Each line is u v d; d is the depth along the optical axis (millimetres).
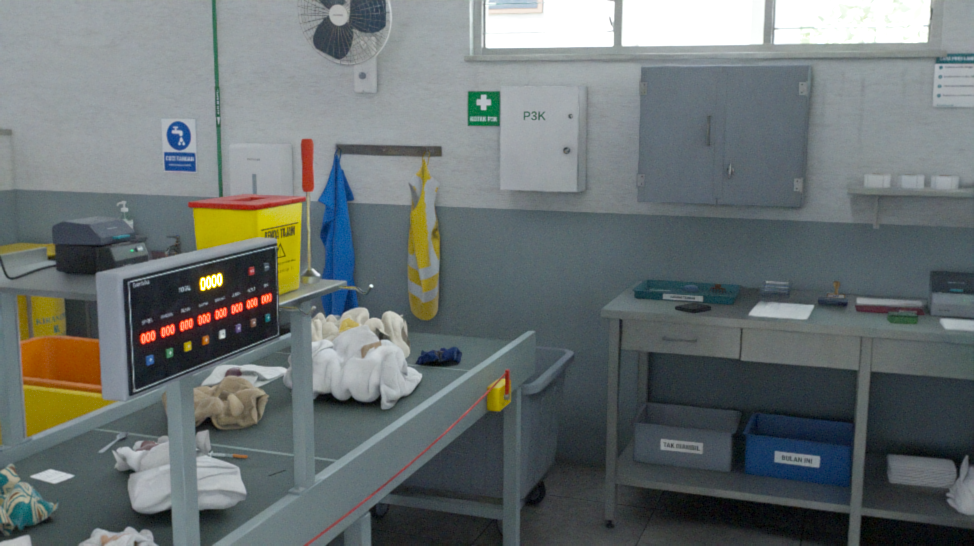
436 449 2997
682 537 4117
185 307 1726
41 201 5752
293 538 2235
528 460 3973
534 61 4709
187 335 1736
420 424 2872
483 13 4828
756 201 4203
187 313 1732
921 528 4215
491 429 3940
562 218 4776
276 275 1993
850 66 4272
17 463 2527
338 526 2434
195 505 1886
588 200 4723
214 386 2969
